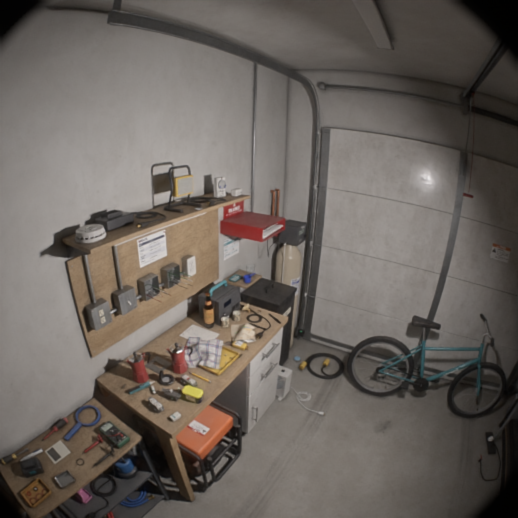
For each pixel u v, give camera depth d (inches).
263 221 82.81
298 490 64.48
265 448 78.53
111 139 47.22
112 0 30.48
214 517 56.20
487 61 31.55
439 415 82.98
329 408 92.80
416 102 76.88
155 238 62.54
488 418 75.15
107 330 55.72
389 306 104.38
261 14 44.25
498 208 71.79
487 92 59.05
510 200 68.29
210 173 74.20
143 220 52.29
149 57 47.17
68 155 40.71
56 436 42.93
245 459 74.70
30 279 39.62
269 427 86.12
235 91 73.37
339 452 75.75
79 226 46.47
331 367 112.04
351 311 113.31
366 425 84.48
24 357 39.71
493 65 32.28
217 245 82.95
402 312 102.25
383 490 60.70
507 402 78.96
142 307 63.43
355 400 95.34
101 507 40.96
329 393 99.33
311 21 45.91
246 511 58.46
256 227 77.61
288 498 62.19
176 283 68.83
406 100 78.43
